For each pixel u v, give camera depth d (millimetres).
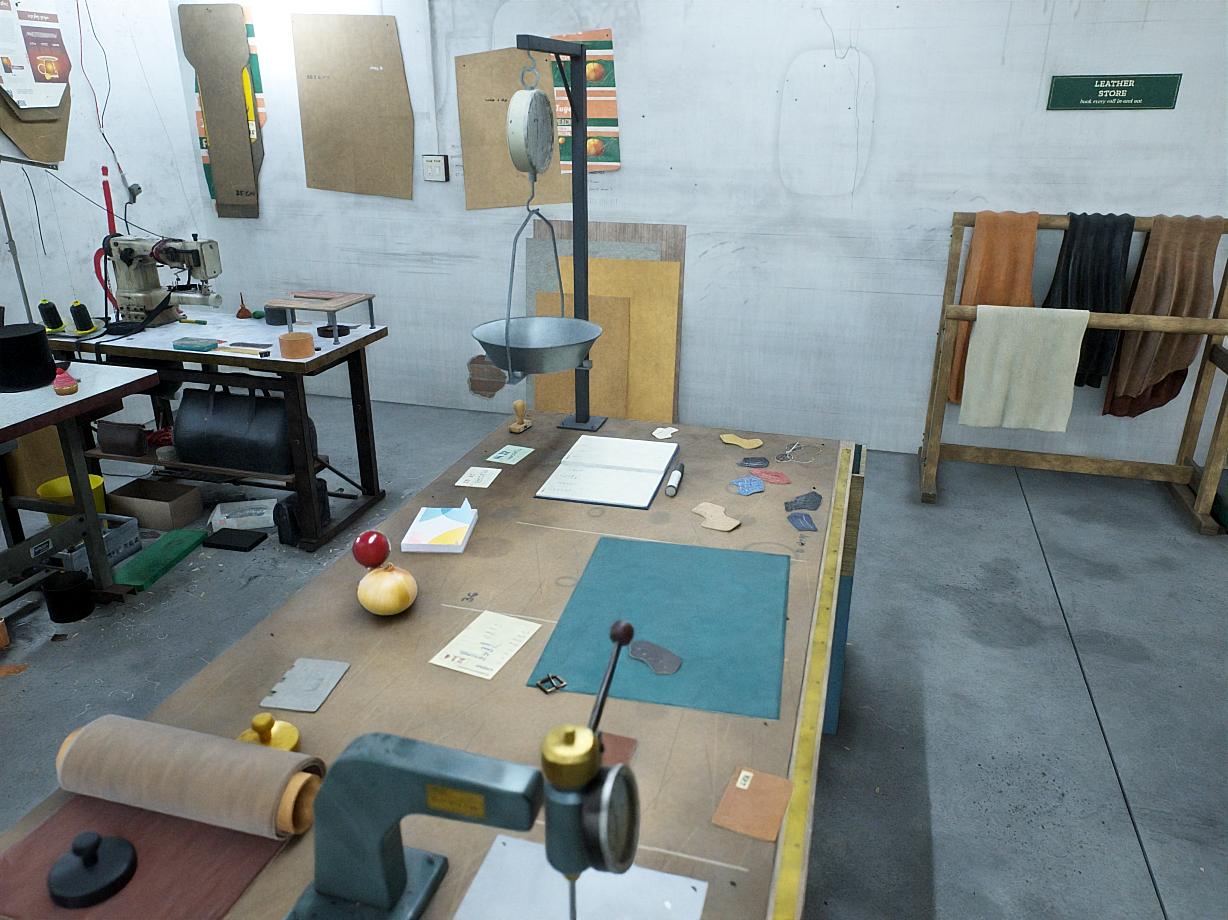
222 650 2814
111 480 4064
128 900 900
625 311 4479
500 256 4631
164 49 4664
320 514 3420
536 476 1904
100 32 4290
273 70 4625
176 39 4717
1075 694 2616
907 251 4072
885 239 4080
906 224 4034
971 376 3697
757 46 3952
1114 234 3649
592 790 748
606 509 1751
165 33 4661
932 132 3878
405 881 891
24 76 3908
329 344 3324
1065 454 4190
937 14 3724
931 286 4096
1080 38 3618
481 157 4467
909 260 4083
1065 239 3771
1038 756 2369
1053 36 3640
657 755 1095
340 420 4827
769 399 4494
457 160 4516
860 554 3411
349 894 873
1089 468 3872
